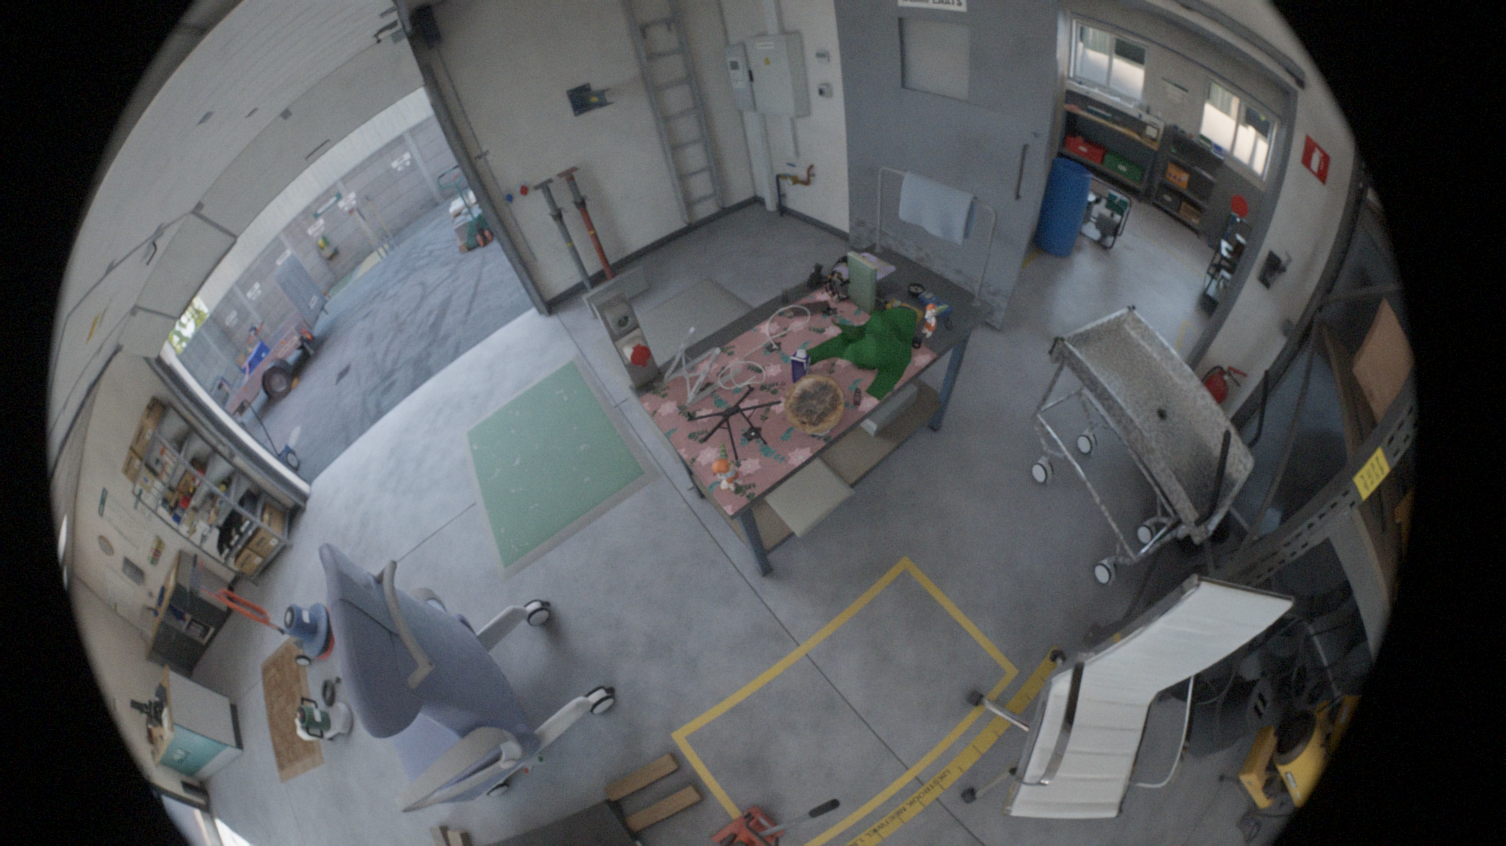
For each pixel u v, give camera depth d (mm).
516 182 2495
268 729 1222
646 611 1734
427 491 2373
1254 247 634
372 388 3358
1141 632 575
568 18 1836
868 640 1503
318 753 1207
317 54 636
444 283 4390
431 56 1497
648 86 2515
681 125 2915
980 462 1859
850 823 1059
